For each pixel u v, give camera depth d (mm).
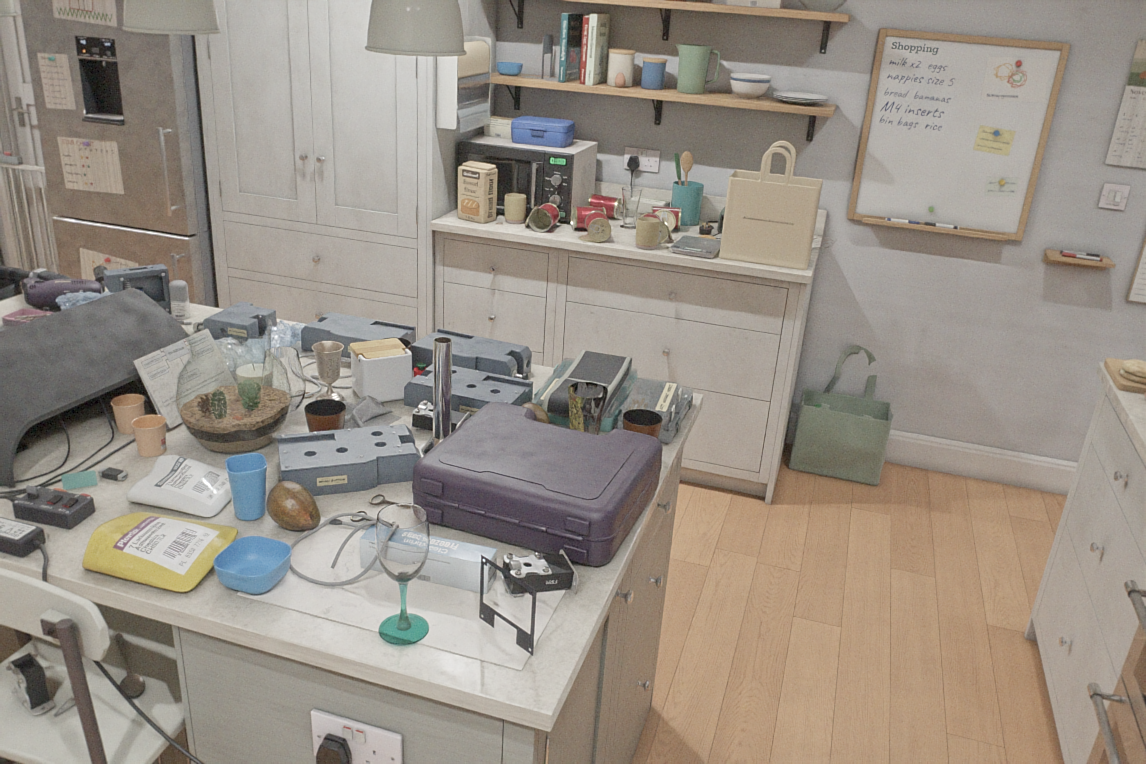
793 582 3111
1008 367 3690
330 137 3547
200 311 2490
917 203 3560
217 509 1592
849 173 3607
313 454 1700
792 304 3268
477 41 3537
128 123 3675
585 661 1523
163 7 1551
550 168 3540
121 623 1718
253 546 1459
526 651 1314
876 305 3758
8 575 1291
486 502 1536
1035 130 3349
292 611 1366
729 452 3546
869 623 2930
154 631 1704
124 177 3775
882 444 3685
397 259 3651
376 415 1954
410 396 2020
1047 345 3616
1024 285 3562
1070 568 2565
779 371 3371
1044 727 2547
